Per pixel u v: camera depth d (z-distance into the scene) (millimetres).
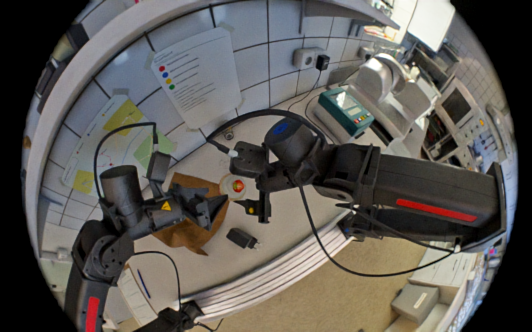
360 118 413
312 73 532
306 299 973
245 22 222
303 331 809
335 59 508
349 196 153
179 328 155
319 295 981
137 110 242
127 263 332
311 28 309
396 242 1102
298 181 190
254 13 205
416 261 949
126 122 237
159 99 270
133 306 241
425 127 592
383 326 643
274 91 519
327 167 194
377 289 918
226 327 833
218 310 289
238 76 372
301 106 595
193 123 415
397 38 522
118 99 177
